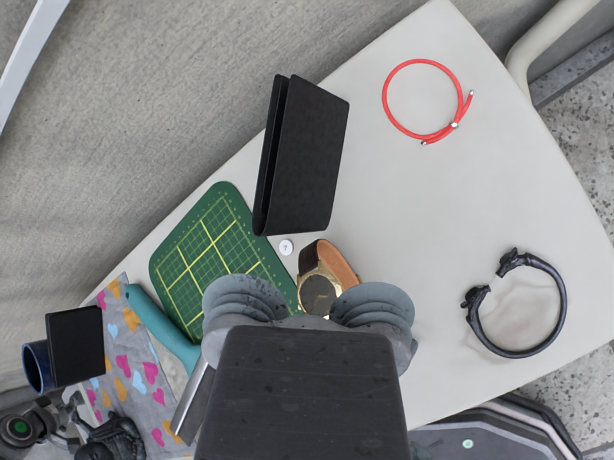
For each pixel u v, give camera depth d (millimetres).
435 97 315
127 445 514
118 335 544
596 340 256
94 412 614
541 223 279
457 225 312
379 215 345
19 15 194
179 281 466
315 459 51
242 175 415
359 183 352
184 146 449
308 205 328
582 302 263
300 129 294
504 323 295
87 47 250
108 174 417
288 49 377
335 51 415
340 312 149
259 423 56
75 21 223
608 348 740
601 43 714
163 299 483
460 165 309
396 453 52
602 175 743
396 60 329
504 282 295
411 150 328
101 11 228
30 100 259
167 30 280
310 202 330
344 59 437
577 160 772
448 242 316
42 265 517
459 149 308
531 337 284
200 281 448
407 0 376
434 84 314
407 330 138
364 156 349
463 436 674
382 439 54
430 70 315
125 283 525
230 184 420
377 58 337
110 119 339
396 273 339
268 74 401
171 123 397
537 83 803
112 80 296
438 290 322
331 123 331
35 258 487
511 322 292
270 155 291
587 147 757
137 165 433
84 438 937
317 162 325
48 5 184
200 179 544
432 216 322
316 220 345
